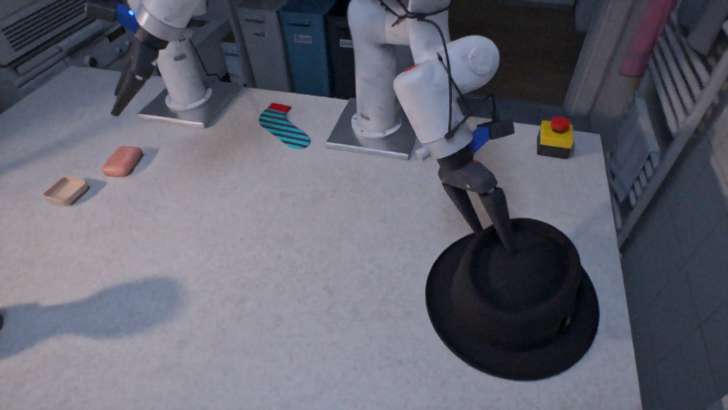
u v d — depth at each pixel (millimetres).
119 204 925
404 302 743
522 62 3047
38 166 1022
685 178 1298
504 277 664
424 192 929
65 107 1202
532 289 652
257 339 701
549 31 3387
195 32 2591
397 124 1059
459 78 599
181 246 840
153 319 730
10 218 904
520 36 3333
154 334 710
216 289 769
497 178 955
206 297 758
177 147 1059
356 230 859
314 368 665
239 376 658
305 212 896
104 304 752
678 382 1127
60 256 829
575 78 2497
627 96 1958
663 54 1469
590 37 2299
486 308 628
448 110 610
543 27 3439
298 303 746
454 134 620
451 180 689
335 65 2404
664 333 1249
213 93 1199
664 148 1480
